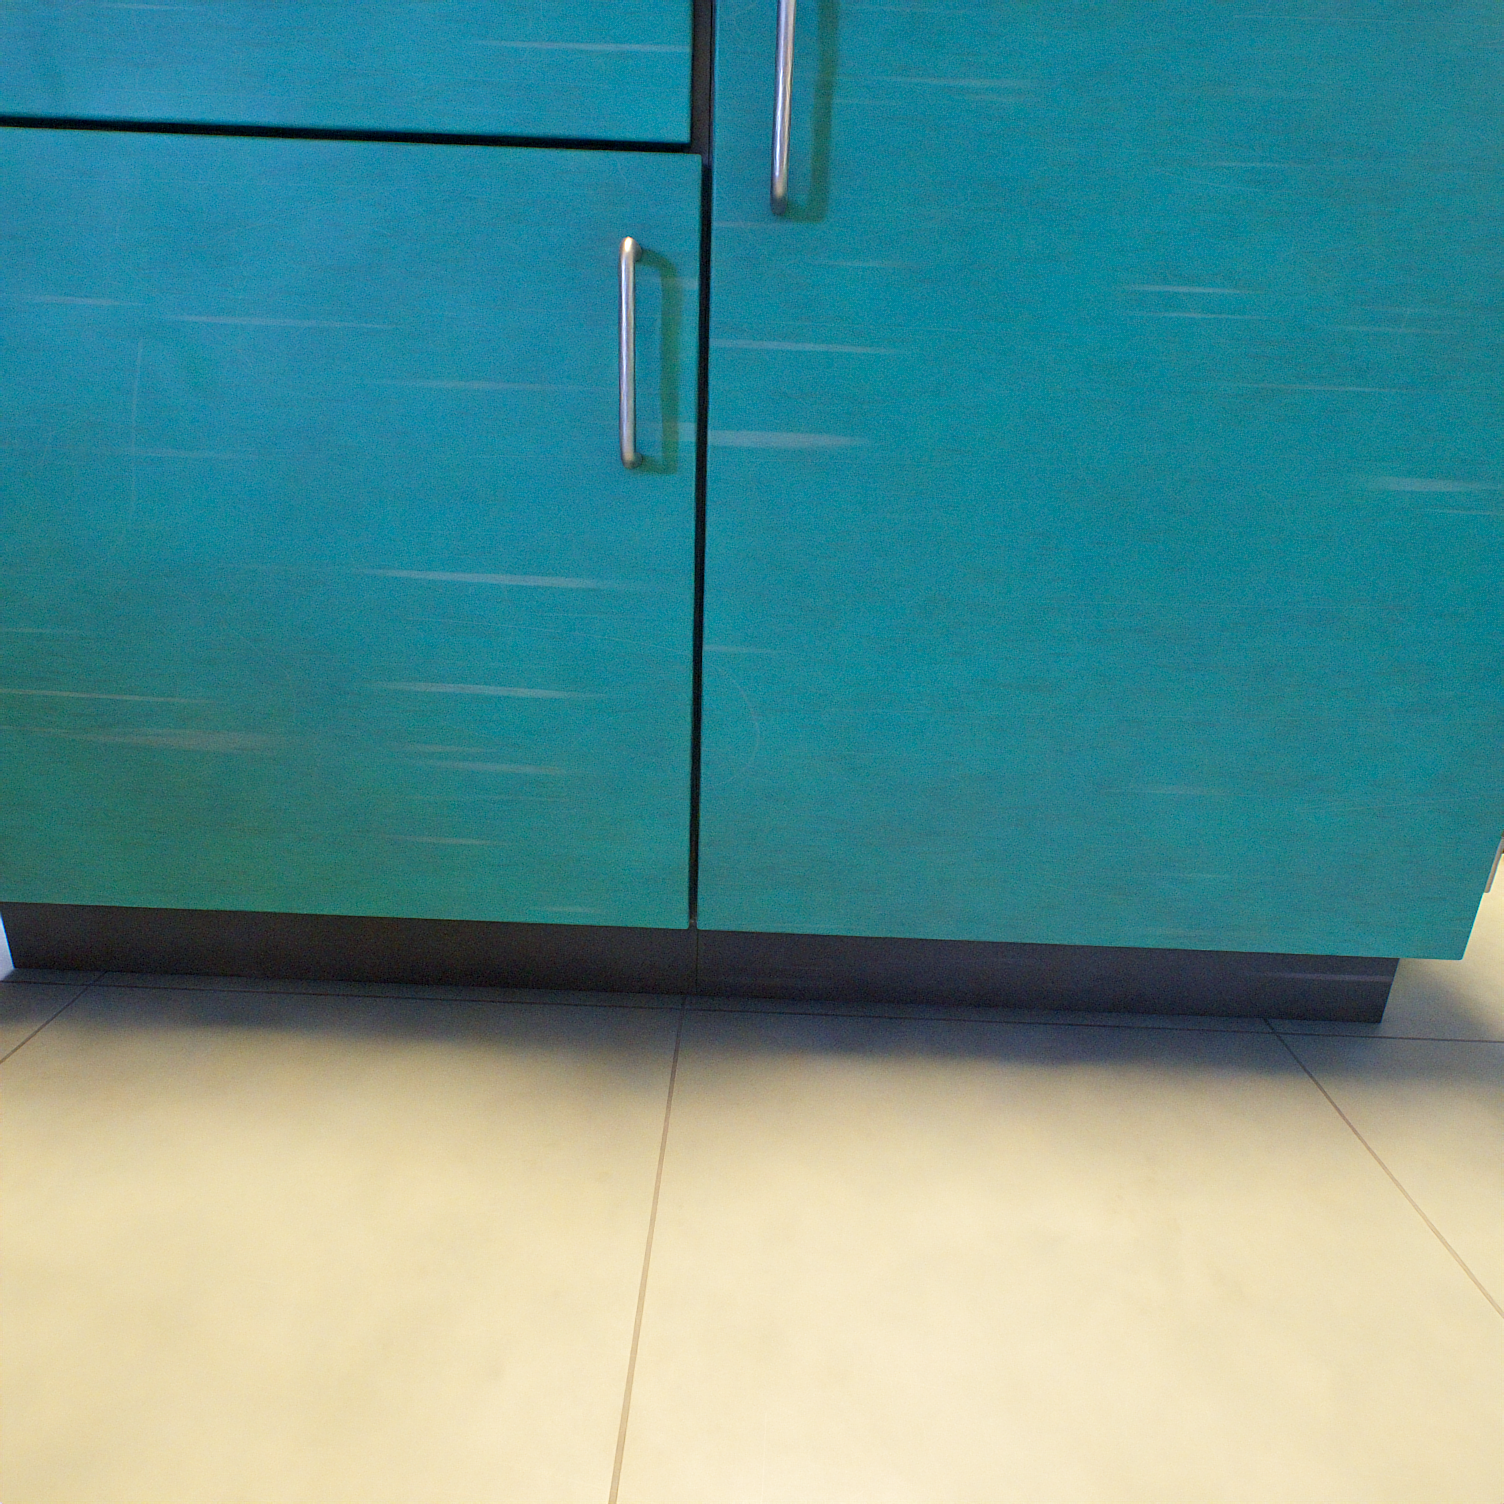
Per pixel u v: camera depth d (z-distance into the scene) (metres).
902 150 0.579
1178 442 0.631
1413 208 0.586
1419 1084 0.776
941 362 0.618
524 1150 0.672
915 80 0.568
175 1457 0.472
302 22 0.563
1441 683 0.682
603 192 0.589
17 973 0.848
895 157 0.581
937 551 0.657
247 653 0.687
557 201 0.591
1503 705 0.686
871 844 0.728
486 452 0.640
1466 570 0.656
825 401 0.626
